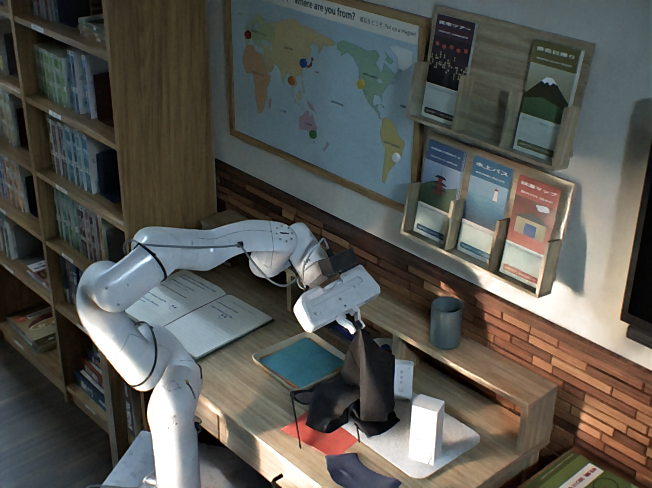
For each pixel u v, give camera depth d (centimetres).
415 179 214.4
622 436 193.3
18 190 321.4
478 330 215.4
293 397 214.1
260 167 260.9
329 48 223.7
